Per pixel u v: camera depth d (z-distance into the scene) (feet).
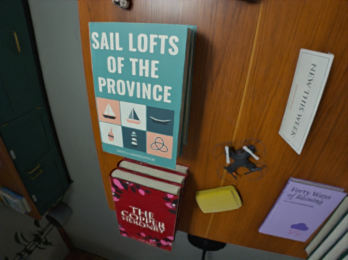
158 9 1.021
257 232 1.659
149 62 0.895
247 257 6.017
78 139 5.400
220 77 1.114
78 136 5.339
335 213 1.317
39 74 4.571
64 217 7.240
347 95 0.950
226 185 1.483
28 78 4.110
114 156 1.668
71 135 5.411
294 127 1.009
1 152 3.740
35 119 4.561
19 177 4.234
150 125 1.062
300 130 0.957
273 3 0.860
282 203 1.364
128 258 8.610
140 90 0.977
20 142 4.223
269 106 1.112
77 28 3.798
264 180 1.367
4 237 6.036
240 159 1.244
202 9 0.965
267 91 1.075
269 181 1.359
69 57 4.190
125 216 1.525
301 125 0.949
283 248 1.684
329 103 0.999
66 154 5.922
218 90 1.154
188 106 1.248
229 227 1.720
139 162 1.469
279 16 0.880
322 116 1.044
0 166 4.099
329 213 1.291
